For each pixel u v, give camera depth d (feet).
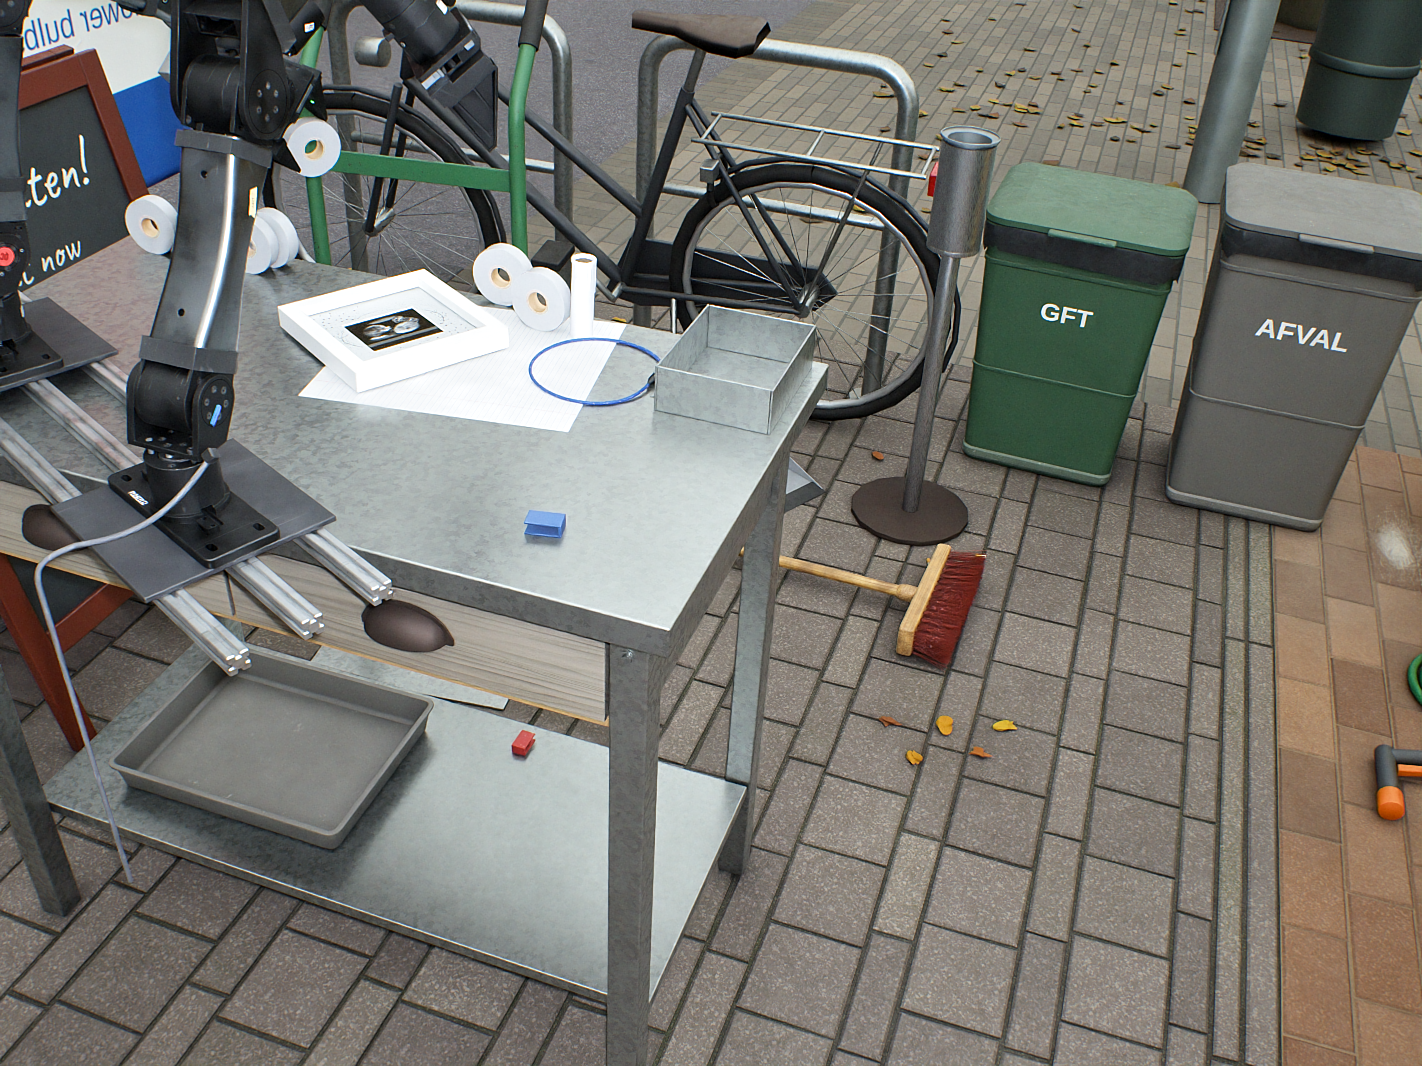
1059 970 6.225
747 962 6.204
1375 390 8.744
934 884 6.639
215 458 3.714
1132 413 10.870
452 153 9.922
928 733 7.578
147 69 8.585
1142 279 8.775
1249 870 6.810
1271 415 9.078
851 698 7.796
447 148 9.899
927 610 8.212
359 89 9.811
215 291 3.667
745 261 9.906
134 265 5.603
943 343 8.621
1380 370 8.642
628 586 3.895
